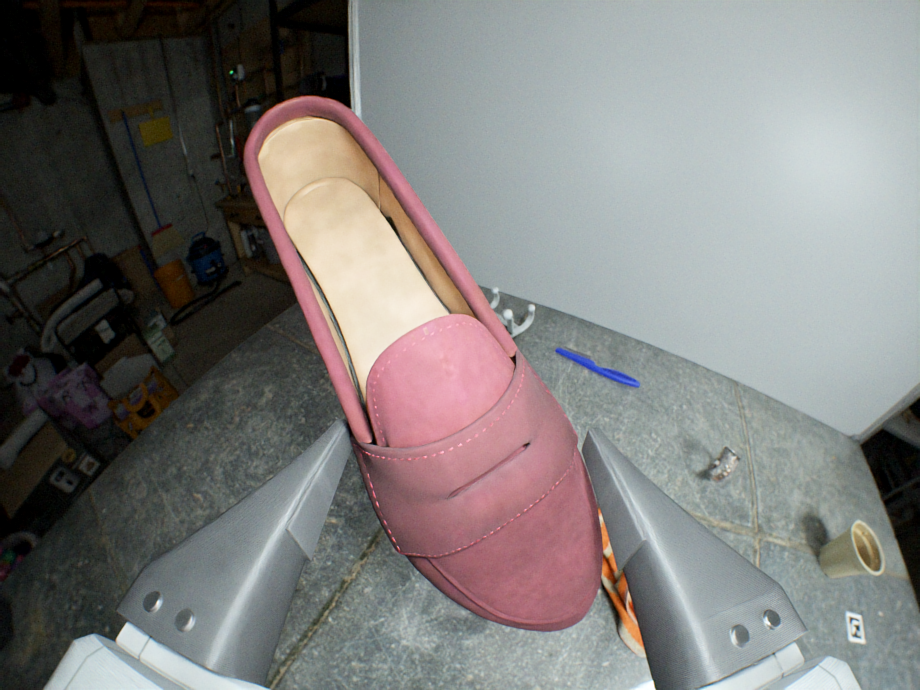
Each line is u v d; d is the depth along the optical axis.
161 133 1.261
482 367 0.077
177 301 1.892
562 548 0.089
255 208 1.589
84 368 0.903
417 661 0.223
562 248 0.606
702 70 0.260
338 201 0.129
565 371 0.559
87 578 0.168
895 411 0.292
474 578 0.083
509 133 0.495
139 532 0.250
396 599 0.275
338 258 0.121
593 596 0.091
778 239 0.351
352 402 0.087
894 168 0.147
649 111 0.353
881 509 0.256
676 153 0.376
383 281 0.124
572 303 0.677
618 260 0.561
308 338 0.594
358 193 0.132
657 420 0.478
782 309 0.412
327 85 0.841
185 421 0.411
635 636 0.231
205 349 1.580
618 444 0.443
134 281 1.899
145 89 0.977
